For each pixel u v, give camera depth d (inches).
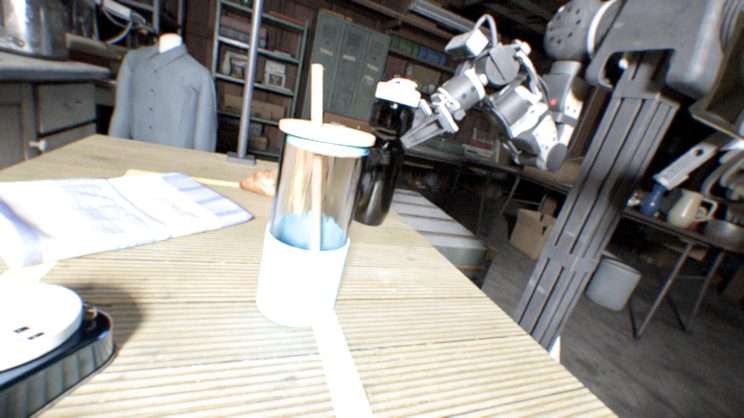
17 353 6.14
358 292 13.71
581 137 126.61
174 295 10.79
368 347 10.72
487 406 9.60
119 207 14.46
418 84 177.75
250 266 13.56
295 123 9.62
